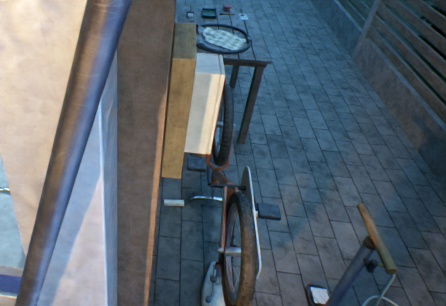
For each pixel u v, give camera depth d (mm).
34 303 405
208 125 512
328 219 1912
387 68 2731
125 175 452
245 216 1163
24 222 396
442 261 1733
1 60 283
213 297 1541
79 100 235
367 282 1647
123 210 490
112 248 470
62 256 423
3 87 297
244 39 2160
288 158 2265
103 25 204
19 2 254
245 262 1092
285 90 2858
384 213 1947
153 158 430
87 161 332
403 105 2511
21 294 392
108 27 205
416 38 2439
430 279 1662
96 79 226
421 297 1597
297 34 3649
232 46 2104
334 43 3504
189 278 1651
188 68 438
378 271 1689
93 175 341
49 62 278
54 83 289
